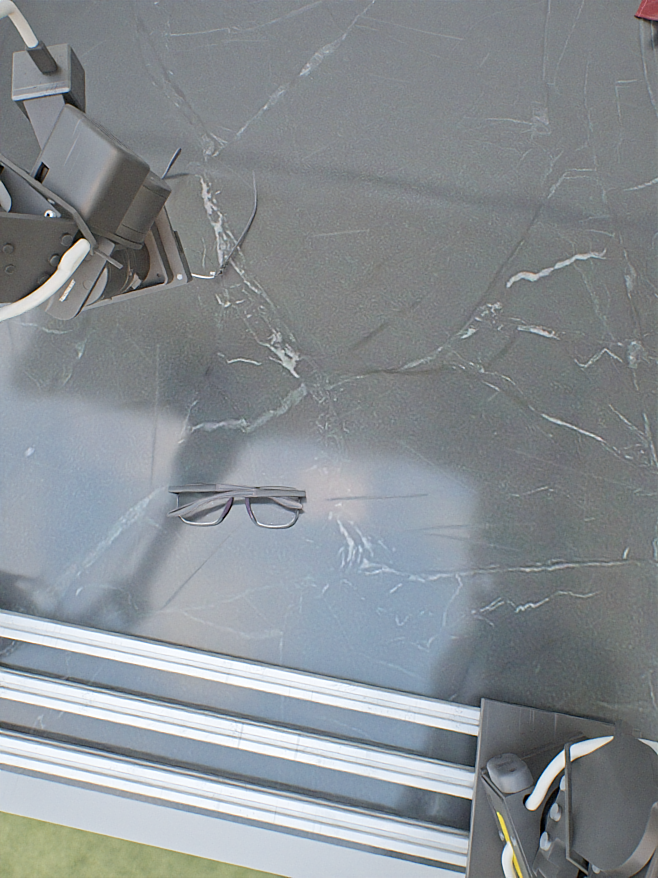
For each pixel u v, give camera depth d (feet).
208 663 1.581
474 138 2.297
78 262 1.082
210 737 1.520
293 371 1.951
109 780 1.486
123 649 1.603
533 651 1.654
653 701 1.611
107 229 1.139
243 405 1.909
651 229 2.150
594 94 2.377
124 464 1.840
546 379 1.942
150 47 2.464
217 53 2.453
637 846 0.916
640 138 2.298
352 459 1.847
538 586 1.715
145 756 1.563
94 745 1.572
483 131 2.309
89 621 1.680
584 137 2.299
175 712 1.540
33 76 1.207
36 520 1.779
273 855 1.496
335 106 2.353
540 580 1.721
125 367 1.955
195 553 1.746
